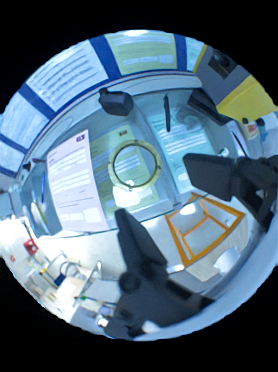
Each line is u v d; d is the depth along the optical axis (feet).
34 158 0.745
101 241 3.976
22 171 0.843
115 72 0.474
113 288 2.260
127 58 0.312
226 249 1.028
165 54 0.258
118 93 0.442
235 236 0.994
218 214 3.544
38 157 0.783
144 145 0.704
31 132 0.537
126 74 0.537
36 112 0.377
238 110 0.250
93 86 0.559
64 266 4.775
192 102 0.572
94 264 4.269
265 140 1.803
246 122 0.281
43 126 0.628
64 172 0.772
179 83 0.605
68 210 0.814
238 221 1.024
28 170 0.790
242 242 1.002
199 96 0.453
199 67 0.216
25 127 0.389
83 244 4.100
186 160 0.209
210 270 1.097
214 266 1.047
